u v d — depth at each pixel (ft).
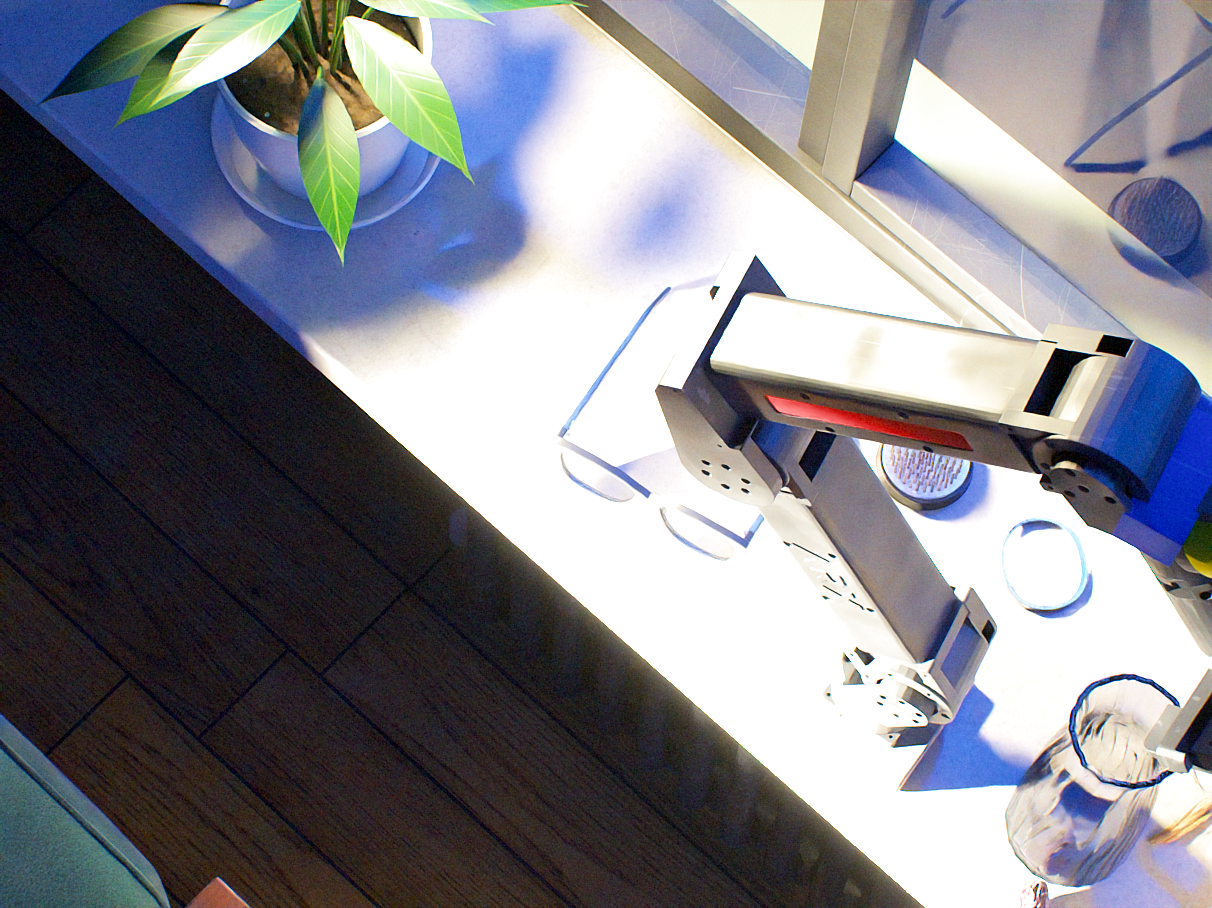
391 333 6.954
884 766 6.581
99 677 9.388
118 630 9.442
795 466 5.611
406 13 6.342
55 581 9.491
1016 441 5.066
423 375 6.921
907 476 6.827
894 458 6.797
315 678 9.406
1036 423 4.970
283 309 6.968
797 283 7.025
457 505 9.613
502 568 8.941
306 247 7.022
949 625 6.168
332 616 9.477
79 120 7.118
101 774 9.284
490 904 9.178
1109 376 4.955
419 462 9.659
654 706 8.117
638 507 6.826
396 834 9.244
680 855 9.246
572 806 9.289
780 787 8.688
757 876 9.231
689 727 8.043
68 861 7.167
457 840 9.243
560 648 8.359
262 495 9.608
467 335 6.958
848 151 6.802
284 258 7.011
